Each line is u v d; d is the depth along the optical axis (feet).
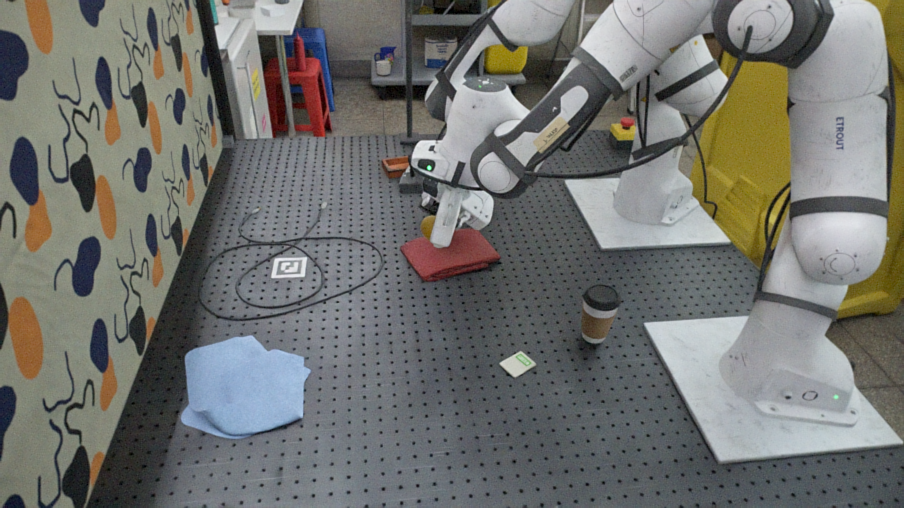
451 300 4.079
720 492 2.985
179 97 4.512
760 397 3.343
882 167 2.621
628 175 4.825
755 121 7.977
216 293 4.057
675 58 4.051
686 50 4.021
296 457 3.065
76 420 2.770
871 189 2.602
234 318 3.842
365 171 5.470
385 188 5.239
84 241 2.931
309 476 2.981
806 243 2.679
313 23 14.143
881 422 3.320
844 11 2.409
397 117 13.053
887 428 3.288
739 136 8.310
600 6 14.621
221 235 4.597
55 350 2.621
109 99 3.294
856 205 2.586
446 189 3.654
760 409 3.326
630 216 4.878
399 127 12.652
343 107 13.387
